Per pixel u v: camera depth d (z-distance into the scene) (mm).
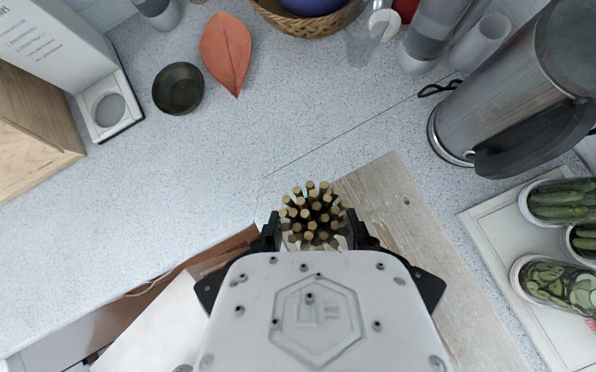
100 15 524
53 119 490
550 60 212
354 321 87
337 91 470
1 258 524
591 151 381
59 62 452
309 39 490
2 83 427
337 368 72
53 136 470
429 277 130
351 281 104
